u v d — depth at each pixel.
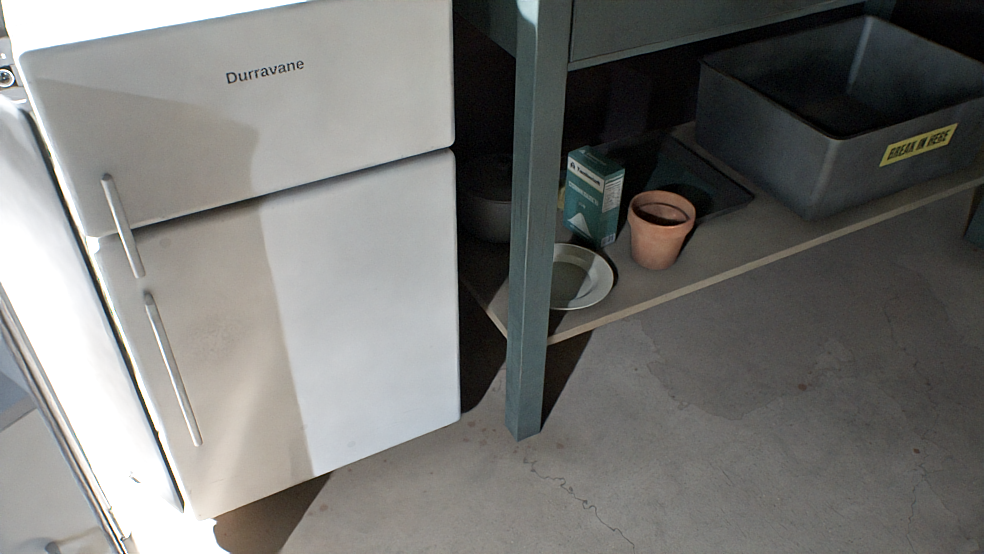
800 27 2.036
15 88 1.242
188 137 0.918
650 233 1.447
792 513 1.369
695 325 1.726
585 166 1.491
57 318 0.922
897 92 1.921
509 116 1.770
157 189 0.937
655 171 1.773
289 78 0.933
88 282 0.798
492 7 1.086
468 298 1.792
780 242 1.583
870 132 1.509
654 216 1.541
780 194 1.673
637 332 1.709
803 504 1.383
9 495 0.784
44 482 0.812
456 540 1.329
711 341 1.688
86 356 0.933
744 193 1.674
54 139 0.852
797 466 1.444
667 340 1.691
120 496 1.394
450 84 1.040
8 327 0.707
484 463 1.448
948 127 1.645
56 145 0.856
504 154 1.633
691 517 1.363
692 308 1.767
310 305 1.144
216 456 1.231
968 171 1.781
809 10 1.188
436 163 1.104
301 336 1.170
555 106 1.063
